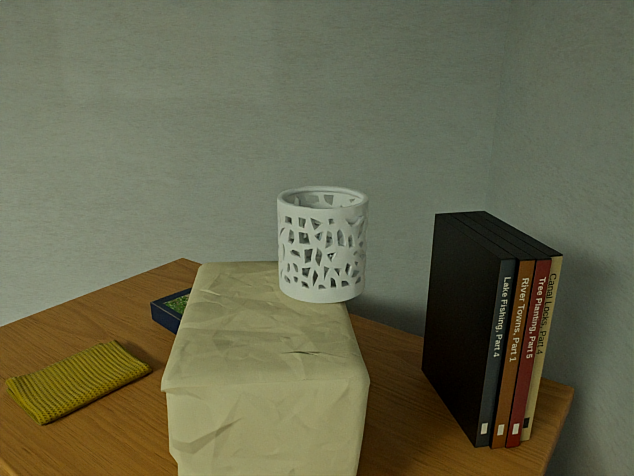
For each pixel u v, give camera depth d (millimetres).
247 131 988
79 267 1105
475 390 462
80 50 951
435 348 545
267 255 1075
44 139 1012
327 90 955
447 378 520
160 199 1043
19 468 445
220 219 1052
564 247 655
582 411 598
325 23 915
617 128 535
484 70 930
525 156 801
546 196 716
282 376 322
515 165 845
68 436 482
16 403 528
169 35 934
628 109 516
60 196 1051
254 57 941
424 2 896
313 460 343
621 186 525
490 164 987
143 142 1005
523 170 808
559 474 655
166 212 1052
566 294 646
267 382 319
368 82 946
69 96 981
